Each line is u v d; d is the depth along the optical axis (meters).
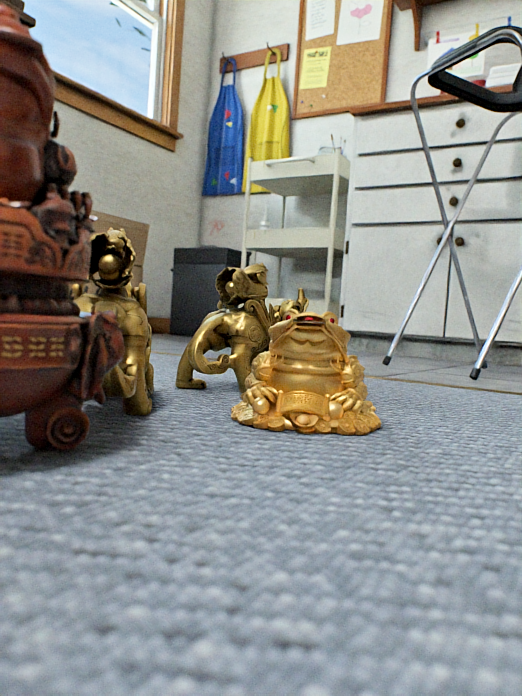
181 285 2.573
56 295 0.320
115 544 0.218
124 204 2.519
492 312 1.854
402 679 0.146
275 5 2.747
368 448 0.425
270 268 2.775
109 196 2.441
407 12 2.413
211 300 2.486
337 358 0.492
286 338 0.486
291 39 2.704
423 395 0.810
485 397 0.841
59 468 0.316
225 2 2.899
